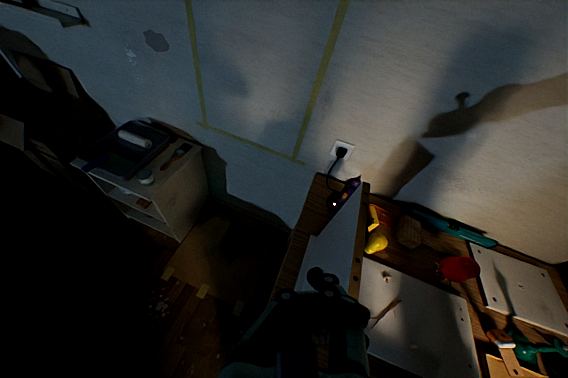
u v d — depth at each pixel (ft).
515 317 2.262
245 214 5.279
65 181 5.047
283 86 2.440
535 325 2.254
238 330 3.775
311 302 0.600
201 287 4.110
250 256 4.620
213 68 2.599
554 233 2.502
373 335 1.906
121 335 3.449
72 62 3.481
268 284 4.357
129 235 4.506
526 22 1.386
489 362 1.944
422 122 2.159
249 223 5.166
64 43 3.210
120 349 3.336
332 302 0.588
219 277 4.282
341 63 2.037
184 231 4.548
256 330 0.508
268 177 3.857
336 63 2.053
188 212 4.372
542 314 2.290
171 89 3.121
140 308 3.731
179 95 3.153
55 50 3.410
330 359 0.486
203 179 4.436
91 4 2.529
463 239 2.851
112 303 3.703
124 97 3.673
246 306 4.035
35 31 3.241
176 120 3.618
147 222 4.528
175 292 3.985
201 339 3.604
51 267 3.877
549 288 2.523
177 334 3.591
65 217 4.507
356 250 1.150
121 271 4.048
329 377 0.390
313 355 0.263
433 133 2.198
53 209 4.569
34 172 5.055
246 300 4.100
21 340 2.821
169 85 3.076
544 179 2.097
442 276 2.418
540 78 1.566
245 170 3.961
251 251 4.723
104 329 3.457
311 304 0.596
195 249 4.555
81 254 4.109
